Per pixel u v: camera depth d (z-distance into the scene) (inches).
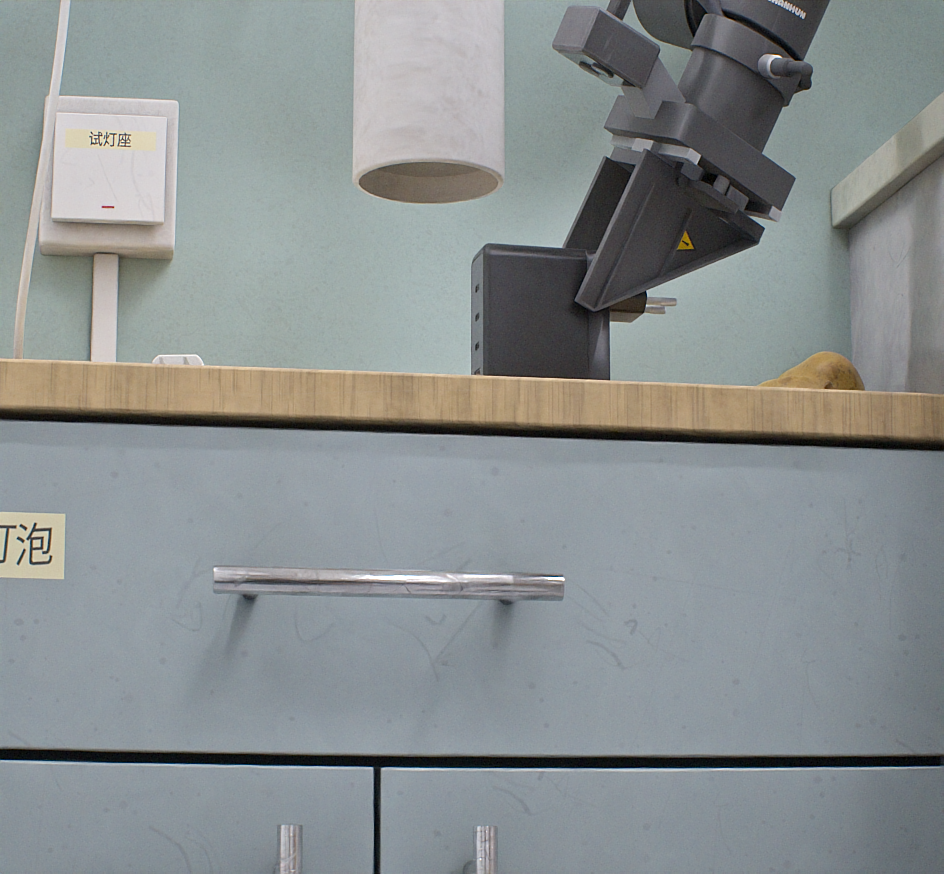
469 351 54.45
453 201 48.48
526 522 41.93
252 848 40.20
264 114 54.42
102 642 40.27
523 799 41.17
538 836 41.12
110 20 54.10
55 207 51.72
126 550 40.58
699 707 41.99
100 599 40.37
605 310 44.21
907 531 43.21
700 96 44.38
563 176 55.50
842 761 49.43
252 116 54.36
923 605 43.05
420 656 41.23
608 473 42.34
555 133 55.63
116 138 52.30
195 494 40.94
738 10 44.39
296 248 54.08
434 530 41.61
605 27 43.22
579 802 41.34
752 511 42.72
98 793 39.86
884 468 43.31
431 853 40.74
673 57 56.47
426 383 41.78
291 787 40.48
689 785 41.75
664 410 42.50
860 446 44.15
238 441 41.22
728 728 42.03
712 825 41.71
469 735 41.17
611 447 42.42
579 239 45.51
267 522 41.10
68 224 52.04
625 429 42.38
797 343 55.94
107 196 52.00
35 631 40.08
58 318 52.84
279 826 38.75
